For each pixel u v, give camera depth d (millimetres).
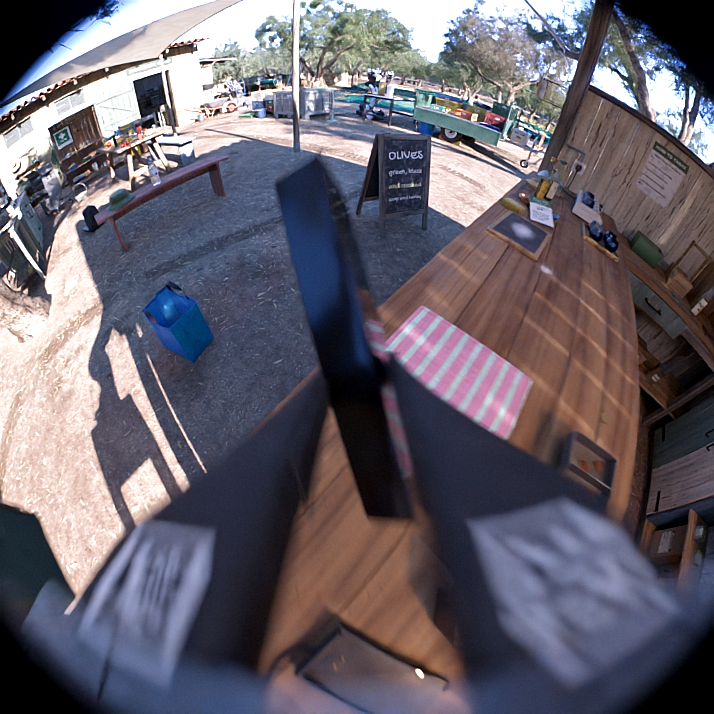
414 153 1809
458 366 470
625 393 476
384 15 5321
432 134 4878
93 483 1013
